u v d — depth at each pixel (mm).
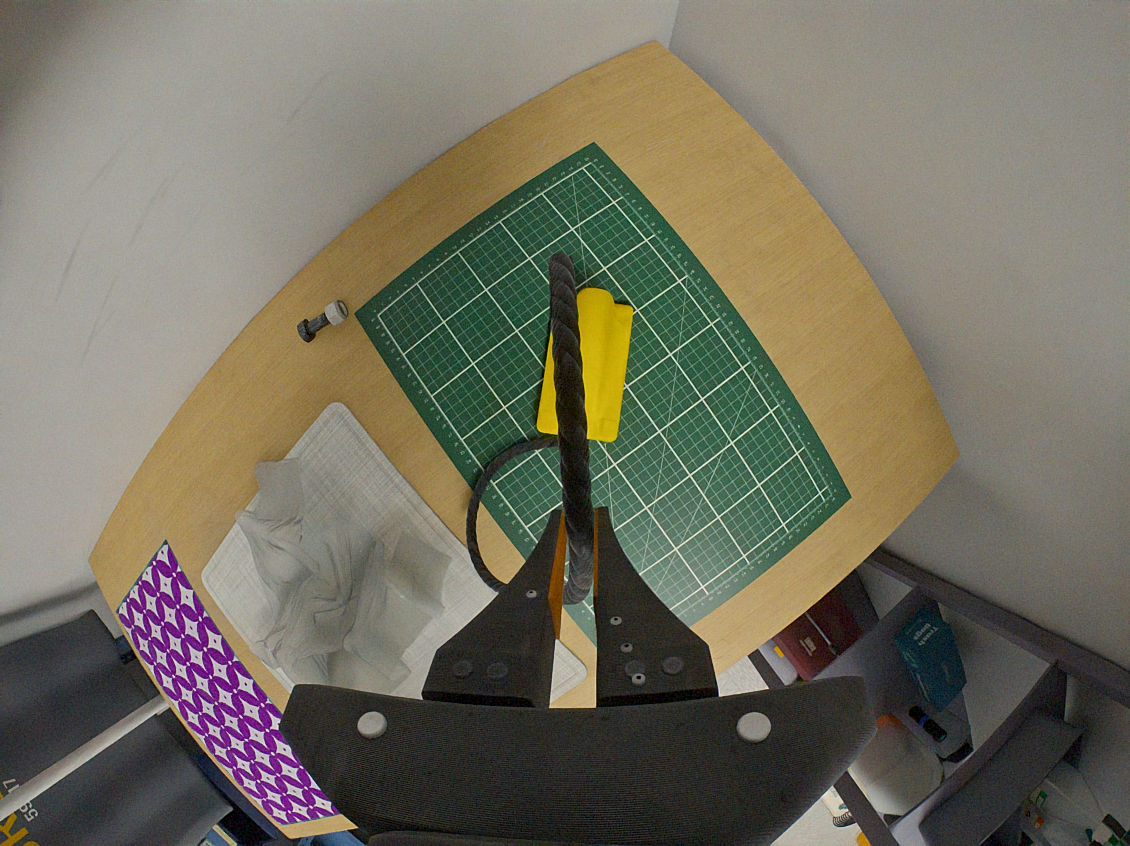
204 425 421
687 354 392
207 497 423
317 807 430
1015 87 119
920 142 236
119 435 356
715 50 361
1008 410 301
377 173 369
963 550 486
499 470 402
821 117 318
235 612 421
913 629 593
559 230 394
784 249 387
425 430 407
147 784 344
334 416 408
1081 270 150
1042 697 259
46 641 325
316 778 51
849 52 229
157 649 437
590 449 398
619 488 397
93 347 242
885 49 196
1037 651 303
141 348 302
